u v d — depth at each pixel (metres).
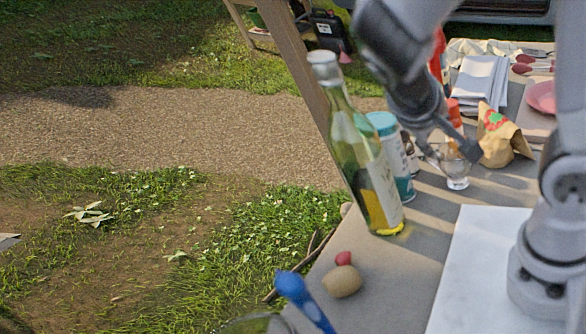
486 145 0.723
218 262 1.681
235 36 3.541
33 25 3.386
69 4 3.772
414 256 0.574
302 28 3.415
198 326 1.474
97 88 2.757
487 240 0.582
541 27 3.855
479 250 0.566
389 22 0.271
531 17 3.417
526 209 0.637
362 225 0.624
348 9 3.571
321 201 2.009
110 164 2.178
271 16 1.173
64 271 1.662
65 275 1.648
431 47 0.291
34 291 1.592
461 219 0.618
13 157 2.185
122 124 2.464
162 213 1.917
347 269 0.496
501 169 0.745
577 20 0.245
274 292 1.561
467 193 0.689
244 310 1.522
